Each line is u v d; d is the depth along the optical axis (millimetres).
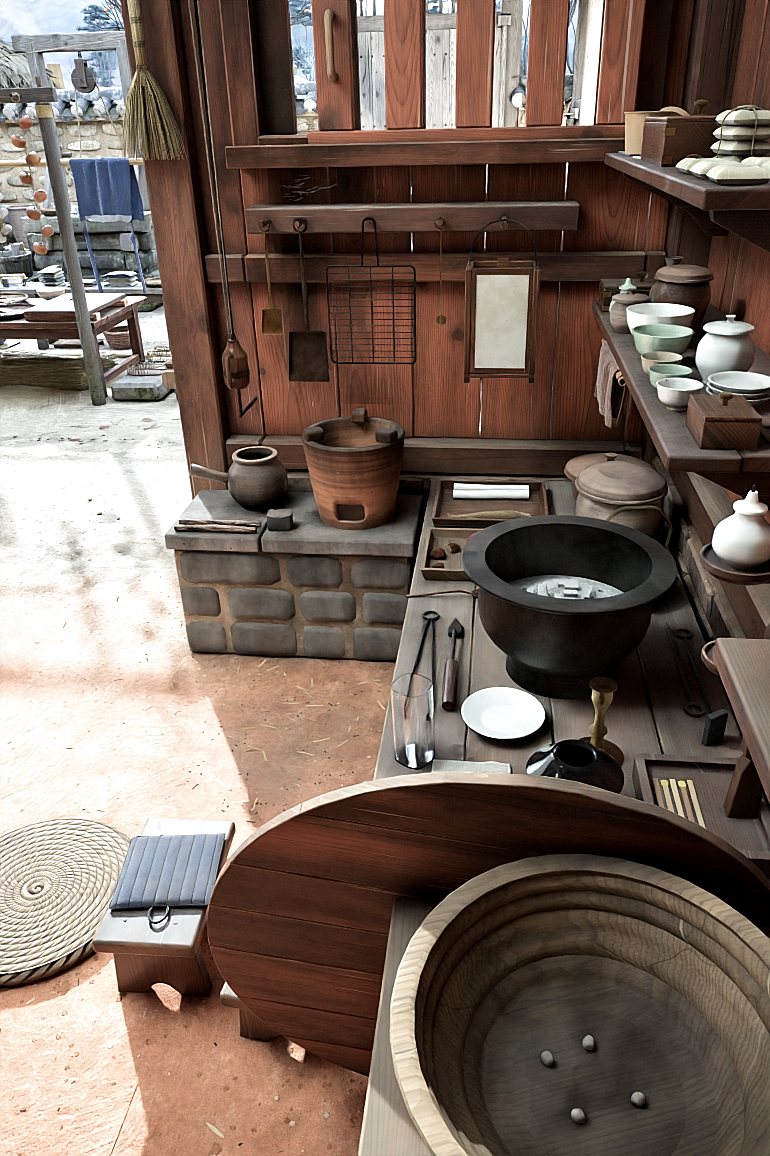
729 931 824
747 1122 728
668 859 910
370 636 2307
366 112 8402
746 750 1139
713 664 1069
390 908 1021
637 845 902
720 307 1966
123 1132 1268
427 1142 652
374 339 2344
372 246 2230
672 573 1416
